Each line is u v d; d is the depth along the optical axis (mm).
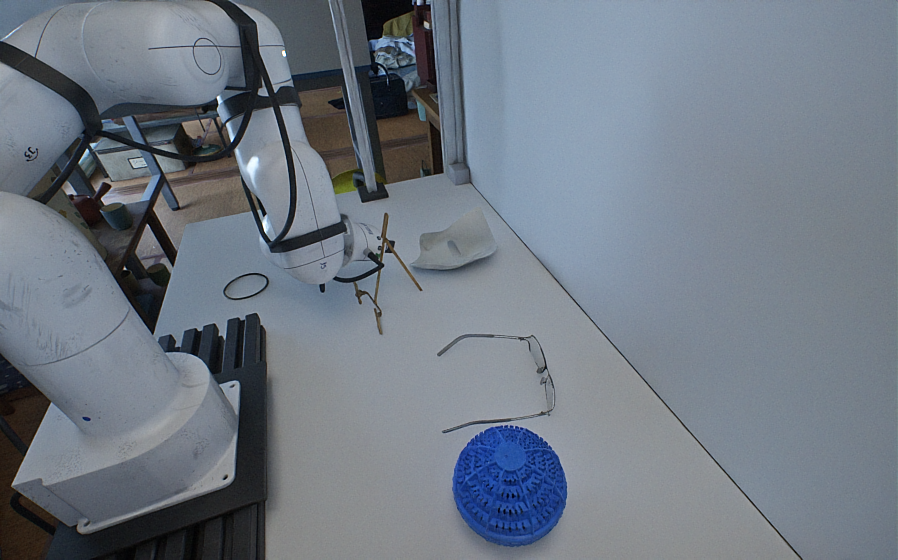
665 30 373
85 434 360
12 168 354
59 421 381
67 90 361
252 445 436
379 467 460
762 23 296
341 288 704
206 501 394
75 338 303
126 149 2741
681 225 411
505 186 798
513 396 522
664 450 459
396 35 4491
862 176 263
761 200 328
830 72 265
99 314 313
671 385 485
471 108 864
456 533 405
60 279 284
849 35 251
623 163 468
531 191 700
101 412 339
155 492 380
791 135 296
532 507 347
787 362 341
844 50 255
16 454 1281
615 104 457
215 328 589
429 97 1544
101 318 315
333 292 697
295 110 471
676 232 420
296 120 474
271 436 496
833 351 305
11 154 351
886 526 301
